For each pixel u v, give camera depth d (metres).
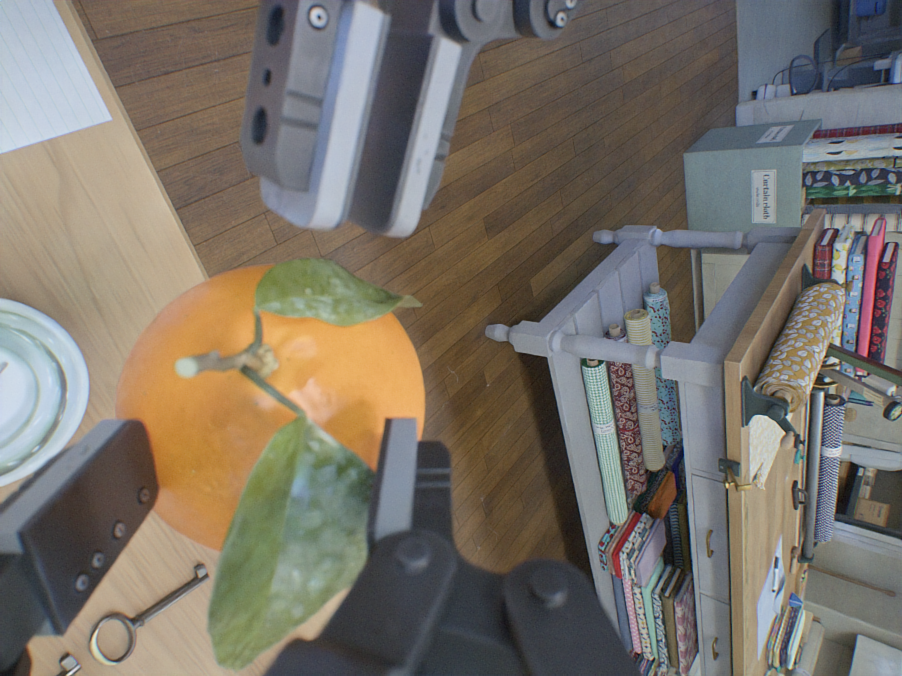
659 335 2.419
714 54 3.418
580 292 2.123
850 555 4.599
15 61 0.283
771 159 2.982
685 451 1.769
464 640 0.075
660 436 2.536
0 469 0.287
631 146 2.743
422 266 1.773
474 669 0.077
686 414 1.692
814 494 2.486
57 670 0.335
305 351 0.130
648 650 2.671
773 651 2.349
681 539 2.907
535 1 0.110
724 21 3.475
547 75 2.141
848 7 6.040
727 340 1.645
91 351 0.327
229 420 0.123
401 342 0.152
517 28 0.116
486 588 0.082
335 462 0.111
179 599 0.381
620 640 0.069
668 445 2.788
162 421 0.125
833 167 3.029
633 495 2.595
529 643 0.068
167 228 0.350
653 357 1.660
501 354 2.156
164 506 0.131
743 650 1.998
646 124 2.836
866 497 4.951
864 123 3.468
